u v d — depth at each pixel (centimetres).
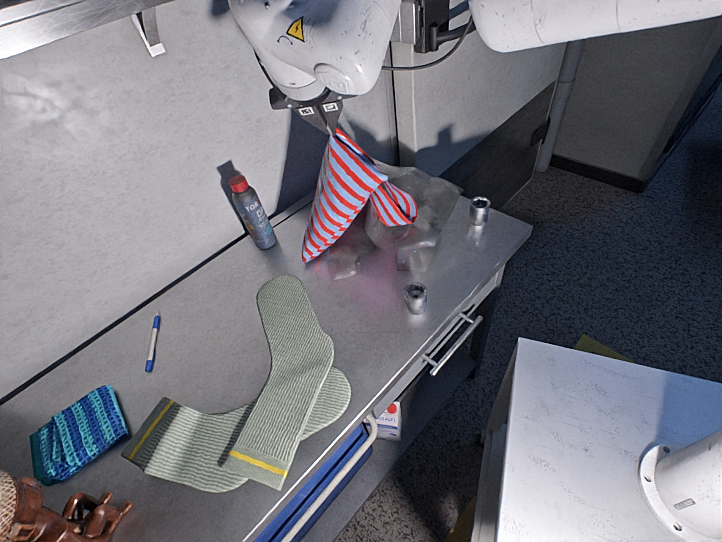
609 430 54.3
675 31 134.9
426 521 104.2
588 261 155.9
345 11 29.1
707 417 53.5
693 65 137.1
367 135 100.9
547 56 138.4
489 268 68.1
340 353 60.9
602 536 46.5
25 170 53.1
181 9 57.3
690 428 52.9
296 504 77.7
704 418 53.5
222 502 48.6
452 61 98.2
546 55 137.4
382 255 74.4
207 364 63.3
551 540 47.0
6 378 64.5
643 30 141.1
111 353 68.0
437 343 75.1
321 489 85.1
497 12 21.7
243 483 49.8
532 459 53.3
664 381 57.7
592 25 20.4
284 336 64.3
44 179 55.2
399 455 102.2
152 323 71.4
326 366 58.7
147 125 61.5
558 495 50.0
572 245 163.0
